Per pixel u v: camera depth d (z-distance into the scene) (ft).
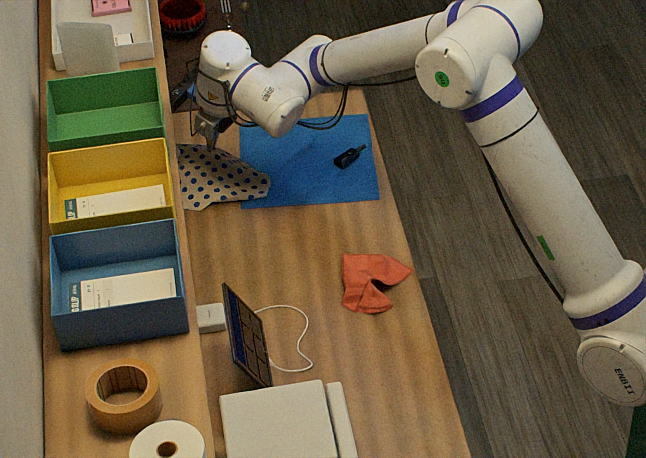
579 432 11.893
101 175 7.522
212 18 11.627
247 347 8.130
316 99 10.553
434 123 15.055
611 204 14.012
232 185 9.781
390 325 8.808
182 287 6.588
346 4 16.792
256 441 7.441
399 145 14.797
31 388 6.161
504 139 7.317
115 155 7.441
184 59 11.209
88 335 6.614
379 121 15.108
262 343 8.408
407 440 8.128
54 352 6.662
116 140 7.503
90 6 8.824
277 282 9.121
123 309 6.532
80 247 6.964
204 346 8.722
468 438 11.881
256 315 8.546
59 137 7.856
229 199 9.684
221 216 9.611
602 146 14.686
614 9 16.547
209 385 8.484
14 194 6.537
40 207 7.460
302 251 9.330
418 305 8.929
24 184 6.948
